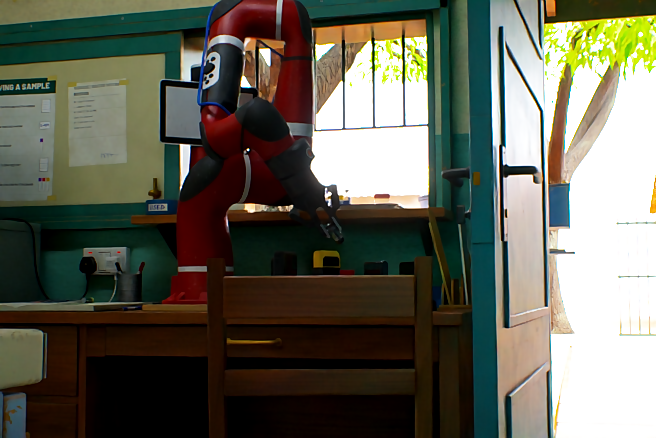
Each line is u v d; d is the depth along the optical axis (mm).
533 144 2195
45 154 2899
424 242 2532
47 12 2973
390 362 2555
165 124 2228
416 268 1585
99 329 2169
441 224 2592
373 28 2733
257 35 2258
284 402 2625
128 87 2842
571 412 5778
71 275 2881
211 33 2216
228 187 2176
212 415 1601
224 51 2156
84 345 2176
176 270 2790
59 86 2905
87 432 2168
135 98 2833
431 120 2616
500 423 1531
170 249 2737
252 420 2645
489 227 1532
